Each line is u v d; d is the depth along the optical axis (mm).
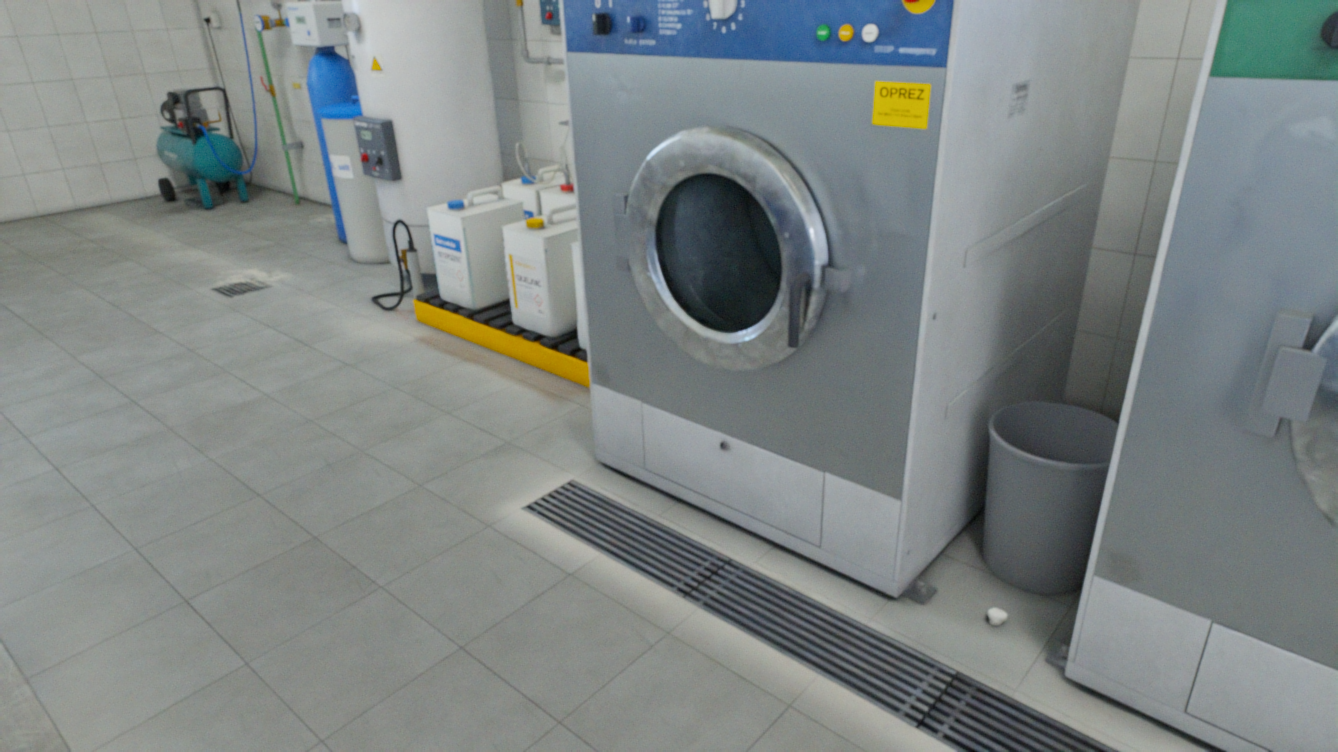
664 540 2056
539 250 2806
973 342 1738
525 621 1793
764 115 1604
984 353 1805
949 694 1591
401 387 2860
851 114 1485
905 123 1425
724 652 1694
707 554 2002
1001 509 1806
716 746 1489
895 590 1789
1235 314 1202
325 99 4144
